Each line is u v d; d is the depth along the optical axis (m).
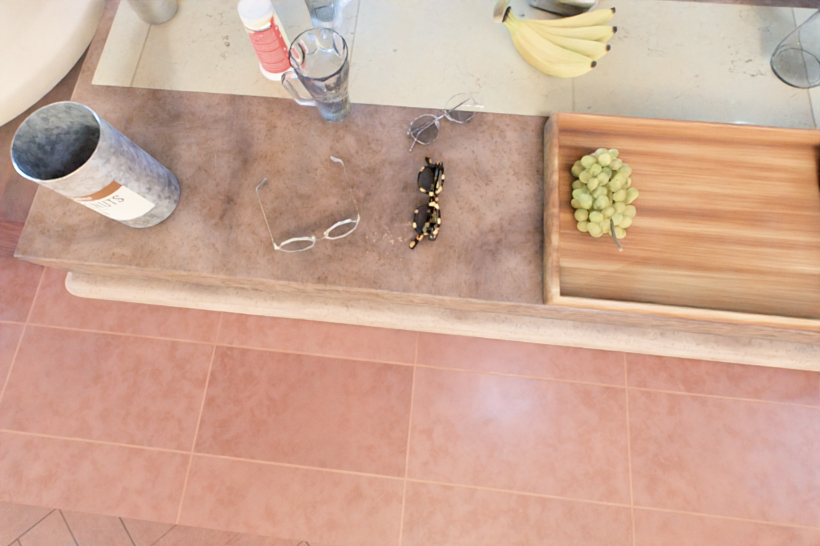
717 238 0.543
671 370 1.083
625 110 0.608
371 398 1.085
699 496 1.002
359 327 1.137
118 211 0.515
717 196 0.560
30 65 0.749
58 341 1.150
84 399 1.105
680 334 0.620
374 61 0.644
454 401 1.077
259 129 0.618
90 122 0.489
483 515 1.004
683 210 0.555
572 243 0.547
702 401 1.060
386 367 1.106
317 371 1.108
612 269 0.536
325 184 0.590
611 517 0.995
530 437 1.048
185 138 0.617
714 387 1.068
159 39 0.668
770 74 0.618
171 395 1.102
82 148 0.518
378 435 1.060
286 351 1.125
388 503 1.017
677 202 0.559
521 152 0.595
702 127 0.559
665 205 0.558
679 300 0.523
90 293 0.675
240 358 1.123
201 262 0.563
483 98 0.620
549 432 1.050
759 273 0.529
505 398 1.076
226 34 0.667
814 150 0.574
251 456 1.055
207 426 1.078
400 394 1.086
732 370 1.079
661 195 0.562
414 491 1.022
